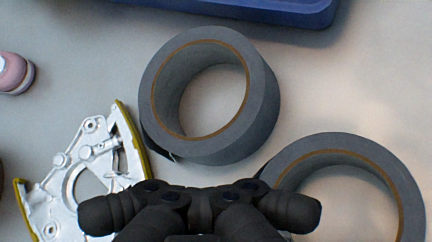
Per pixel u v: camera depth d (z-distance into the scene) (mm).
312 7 341
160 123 366
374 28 371
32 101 484
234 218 170
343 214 340
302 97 377
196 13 435
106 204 182
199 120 406
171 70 392
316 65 380
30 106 483
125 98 442
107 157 420
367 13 377
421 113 340
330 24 383
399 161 294
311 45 387
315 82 376
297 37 394
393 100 350
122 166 421
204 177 389
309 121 369
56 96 474
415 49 355
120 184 407
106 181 413
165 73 387
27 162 463
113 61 460
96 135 437
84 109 456
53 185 439
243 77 402
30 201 435
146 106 376
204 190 189
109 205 182
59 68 483
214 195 185
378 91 356
